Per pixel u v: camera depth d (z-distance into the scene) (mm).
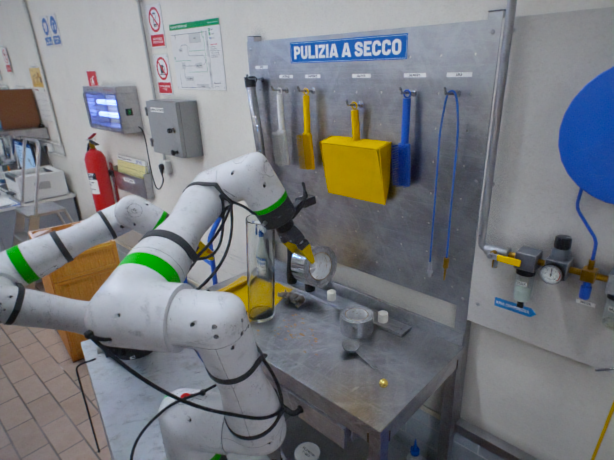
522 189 1169
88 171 3004
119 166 2975
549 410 1353
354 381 1292
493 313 1336
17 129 3693
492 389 1472
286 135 1732
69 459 2102
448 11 1211
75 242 1387
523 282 1176
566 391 1298
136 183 2804
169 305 735
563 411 1323
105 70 2742
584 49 990
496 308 1324
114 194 3237
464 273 1364
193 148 2208
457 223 1330
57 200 3715
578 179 921
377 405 1199
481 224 1222
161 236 883
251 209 1095
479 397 1518
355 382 1288
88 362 1583
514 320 1295
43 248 1338
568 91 1033
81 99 3133
